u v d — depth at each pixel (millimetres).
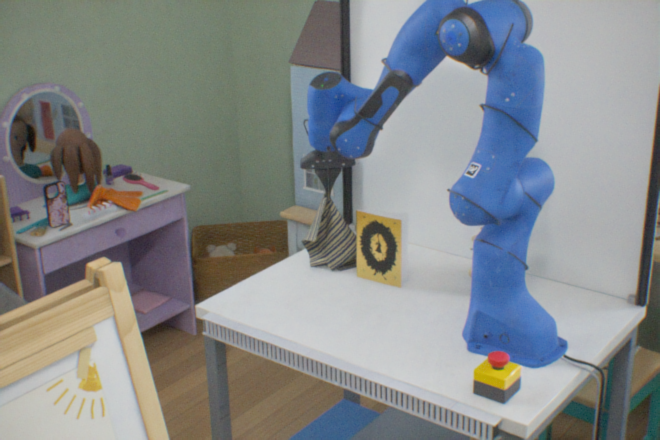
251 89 4058
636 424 3050
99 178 3260
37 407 1467
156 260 3675
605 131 2094
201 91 3955
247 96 4085
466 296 2223
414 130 2407
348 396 2792
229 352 3548
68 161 3148
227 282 3769
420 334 2054
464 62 1780
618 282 2189
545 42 2115
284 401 3224
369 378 1894
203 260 4078
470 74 2257
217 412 2302
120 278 1585
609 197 2137
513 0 1842
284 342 2041
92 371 1545
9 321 1472
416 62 1917
